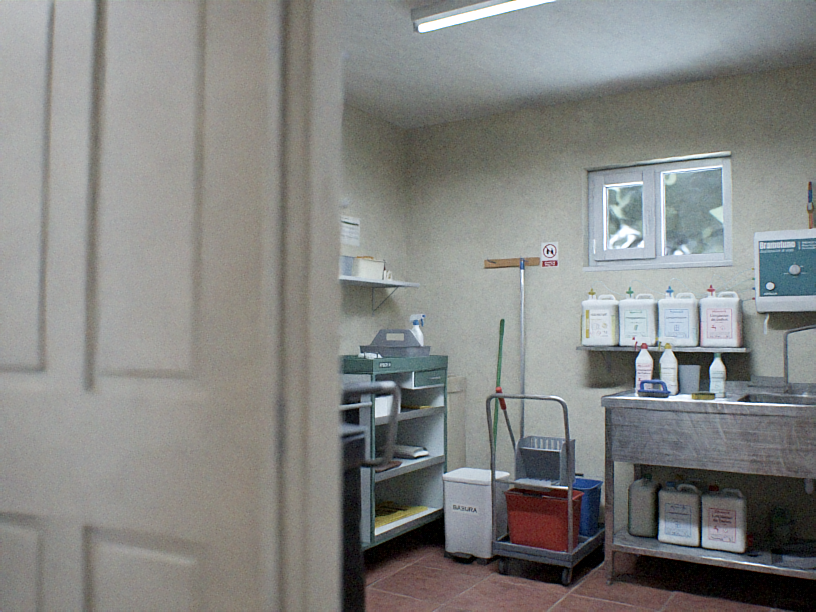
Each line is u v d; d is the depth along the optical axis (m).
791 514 3.573
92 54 1.342
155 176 1.273
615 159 4.106
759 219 3.698
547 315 4.292
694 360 3.846
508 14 3.084
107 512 1.285
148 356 1.265
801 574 3.035
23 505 1.374
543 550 3.493
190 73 1.249
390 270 4.676
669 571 3.661
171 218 1.254
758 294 3.571
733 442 3.184
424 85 3.995
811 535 3.522
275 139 1.196
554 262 4.278
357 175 4.390
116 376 1.302
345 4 2.993
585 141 4.202
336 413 1.323
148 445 1.251
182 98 1.254
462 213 4.614
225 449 1.184
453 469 4.263
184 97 1.252
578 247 4.205
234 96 1.201
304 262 1.252
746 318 3.717
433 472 4.173
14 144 1.428
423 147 4.783
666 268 3.943
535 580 3.544
